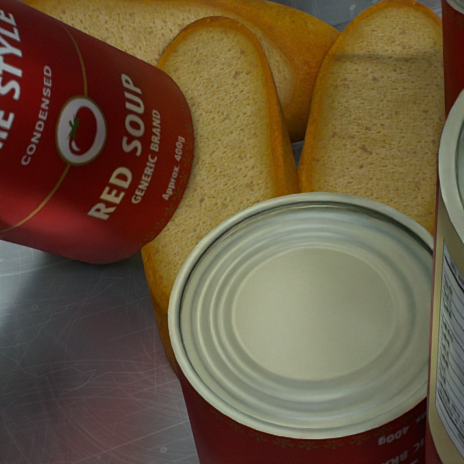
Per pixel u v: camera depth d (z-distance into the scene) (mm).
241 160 462
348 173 469
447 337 243
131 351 469
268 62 501
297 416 319
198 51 490
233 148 466
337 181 467
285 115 504
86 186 425
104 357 469
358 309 337
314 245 353
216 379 328
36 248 456
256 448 323
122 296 486
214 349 334
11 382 466
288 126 508
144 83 449
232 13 497
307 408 320
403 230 352
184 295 346
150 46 501
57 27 424
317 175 468
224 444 334
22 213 419
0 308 488
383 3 510
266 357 331
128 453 442
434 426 279
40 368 469
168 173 451
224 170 463
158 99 451
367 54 497
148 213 452
